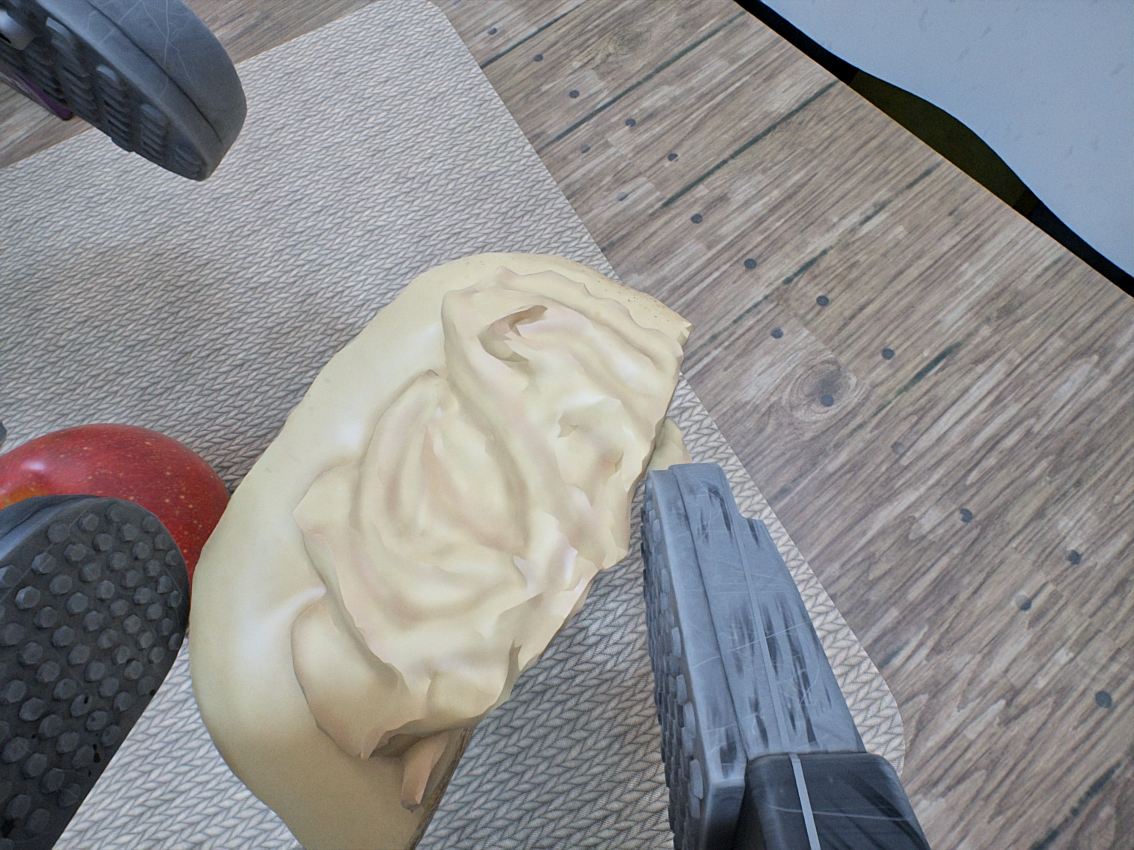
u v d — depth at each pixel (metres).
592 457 0.088
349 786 0.093
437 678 0.079
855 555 0.198
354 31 0.295
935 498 0.202
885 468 0.206
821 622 0.189
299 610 0.102
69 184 0.277
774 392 0.219
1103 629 0.185
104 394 0.238
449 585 0.087
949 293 0.226
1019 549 0.194
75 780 0.081
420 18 0.295
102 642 0.085
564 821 0.177
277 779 0.094
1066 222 0.231
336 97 0.281
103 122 0.078
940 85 0.248
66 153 0.284
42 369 0.244
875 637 0.189
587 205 0.253
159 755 0.192
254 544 0.101
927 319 0.223
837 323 0.226
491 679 0.080
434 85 0.279
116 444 0.171
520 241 0.246
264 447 0.225
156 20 0.058
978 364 0.216
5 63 0.073
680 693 0.055
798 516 0.203
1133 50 0.187
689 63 0.274
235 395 0.233
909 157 0.248
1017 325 0.220
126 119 0.070
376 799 0.094
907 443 0.209
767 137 0.257
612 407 0.087
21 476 0.159
